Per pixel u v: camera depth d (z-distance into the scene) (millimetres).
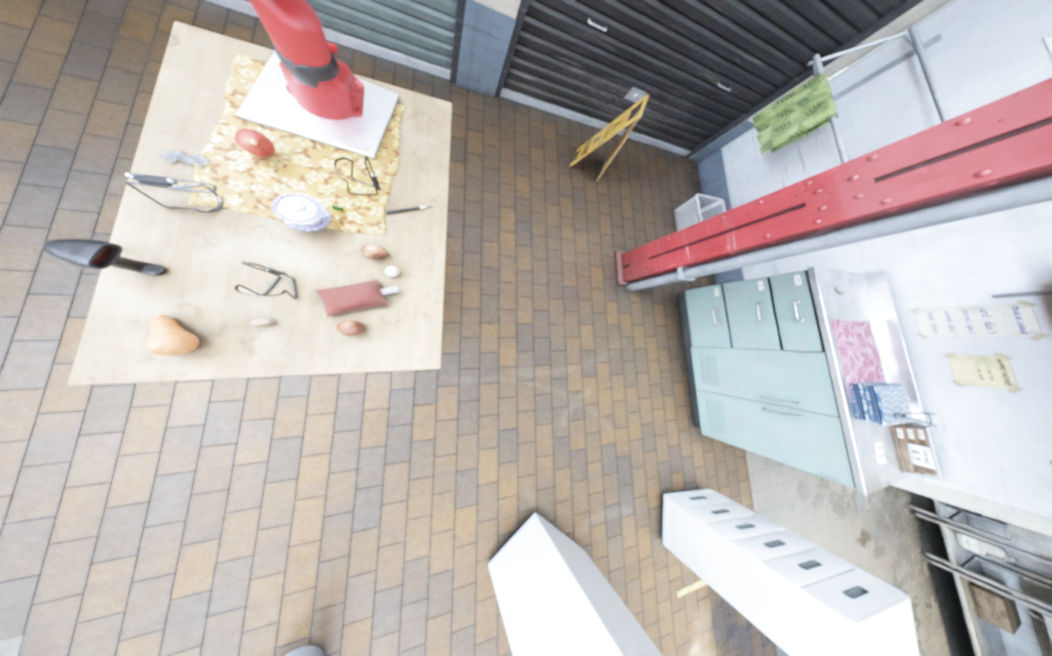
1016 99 674
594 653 841
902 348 1433
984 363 1237
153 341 483
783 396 1476
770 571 1218
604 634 868
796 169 1916
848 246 1658
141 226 553
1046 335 1116
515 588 1151
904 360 1425
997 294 1214
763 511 2109
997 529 2716
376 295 657
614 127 1721
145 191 565
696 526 1543
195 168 600
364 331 651
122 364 509
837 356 1301
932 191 781
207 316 564
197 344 531
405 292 711
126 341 516
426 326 714
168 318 527
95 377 494
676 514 1663
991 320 1226
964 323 1288
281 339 601
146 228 555
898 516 2767
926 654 2517
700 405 1912
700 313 1947
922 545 2828
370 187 727
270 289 610
